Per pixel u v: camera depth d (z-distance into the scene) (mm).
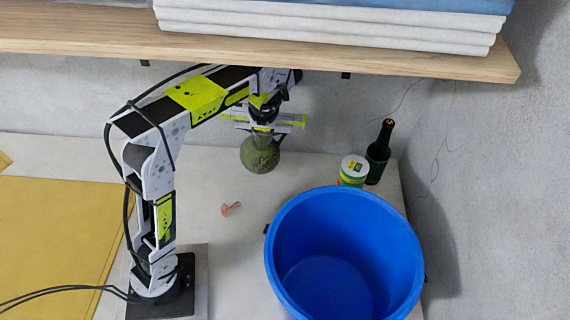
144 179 528
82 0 490
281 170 1051
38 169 1023
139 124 496
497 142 597
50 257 856
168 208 605
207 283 821
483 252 616
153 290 714
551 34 482
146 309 765
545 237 469
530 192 506
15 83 977
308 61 439
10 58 911
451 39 425
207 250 876
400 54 444
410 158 1030
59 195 966
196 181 1016
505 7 402
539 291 472
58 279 824
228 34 449
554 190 459
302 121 788
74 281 822
